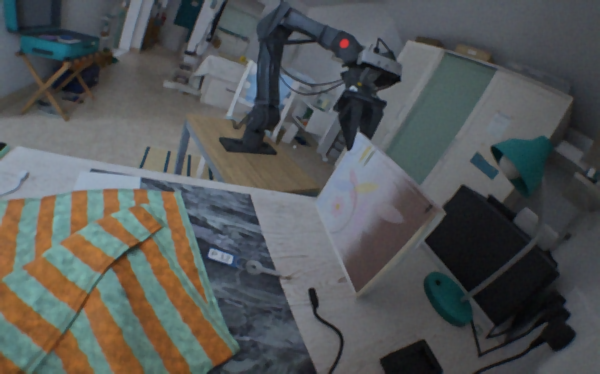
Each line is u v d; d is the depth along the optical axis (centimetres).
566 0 71.7
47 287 12.5
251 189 46.4
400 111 223.2
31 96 115.8
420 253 58.2
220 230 33.0
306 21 49.6
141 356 12.9
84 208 21.4
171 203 31.4
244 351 20.0
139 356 12.8
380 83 46.7
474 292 40.9
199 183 39.6
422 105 212.6
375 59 38.8
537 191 154.8
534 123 123.3
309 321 27.1
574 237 73.2
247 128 64.8
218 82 286.1
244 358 19.4
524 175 28.8
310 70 405.2
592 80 89.4
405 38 264.5
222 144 62.6
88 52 123.1
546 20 94.1
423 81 206.4
